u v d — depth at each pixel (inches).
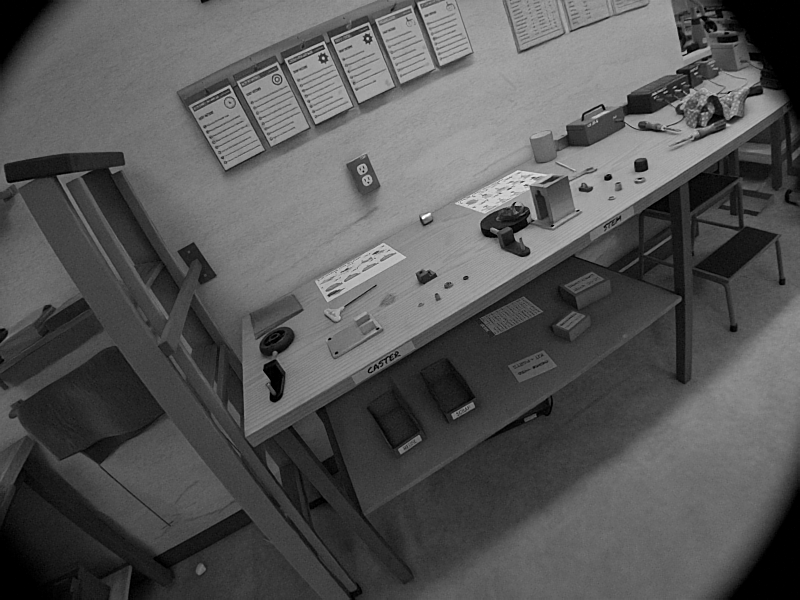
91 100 38.92
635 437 51.54
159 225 46.04
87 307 40.09
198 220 47.39
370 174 50.59
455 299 35.13
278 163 48.19
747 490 39.08
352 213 53.52
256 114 44.52
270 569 57.40
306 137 48.19
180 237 47.35
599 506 46.34
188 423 33.44
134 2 36.82
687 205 41.27
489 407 45.85
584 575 40.72
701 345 58.28
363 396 56.82
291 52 43.32
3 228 39.81
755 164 92.30
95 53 37.36
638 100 55.71
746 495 38.72
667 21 59.04
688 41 85.76
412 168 54.09
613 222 36.08
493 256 38.77
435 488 58.48
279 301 49.86
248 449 36.98
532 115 57.19
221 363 42.72
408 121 51.62
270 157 47.63
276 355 37.68
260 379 37.58
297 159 48.76
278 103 44.88
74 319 39.60
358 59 45.95
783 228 69.38
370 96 47.98
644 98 54.58
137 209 37.98
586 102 59.43
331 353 36.19
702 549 36.91
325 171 50.41
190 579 60.81
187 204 46.32
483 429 43.64
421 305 36.52
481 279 36.13
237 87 43.64
